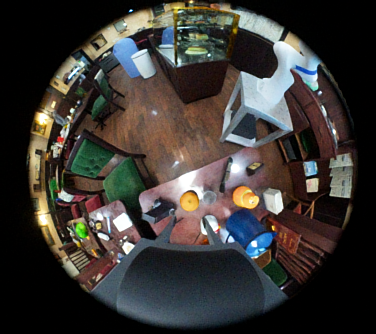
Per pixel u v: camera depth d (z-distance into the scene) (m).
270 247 0.427
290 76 0.132
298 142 0.587
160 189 0.377
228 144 1.019
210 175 0.371
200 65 0.526
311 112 0.266
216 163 0.374
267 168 0.970
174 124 1.069
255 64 0.708
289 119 0.348
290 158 0.805
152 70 1.071
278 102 0.358
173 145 1.048
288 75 0.134
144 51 0.603
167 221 0.364
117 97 1.206
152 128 1.081
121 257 0.320
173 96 1.109
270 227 0.281
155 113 1.099
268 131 1.004
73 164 0.305
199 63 0.501
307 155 0.565
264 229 0.194
